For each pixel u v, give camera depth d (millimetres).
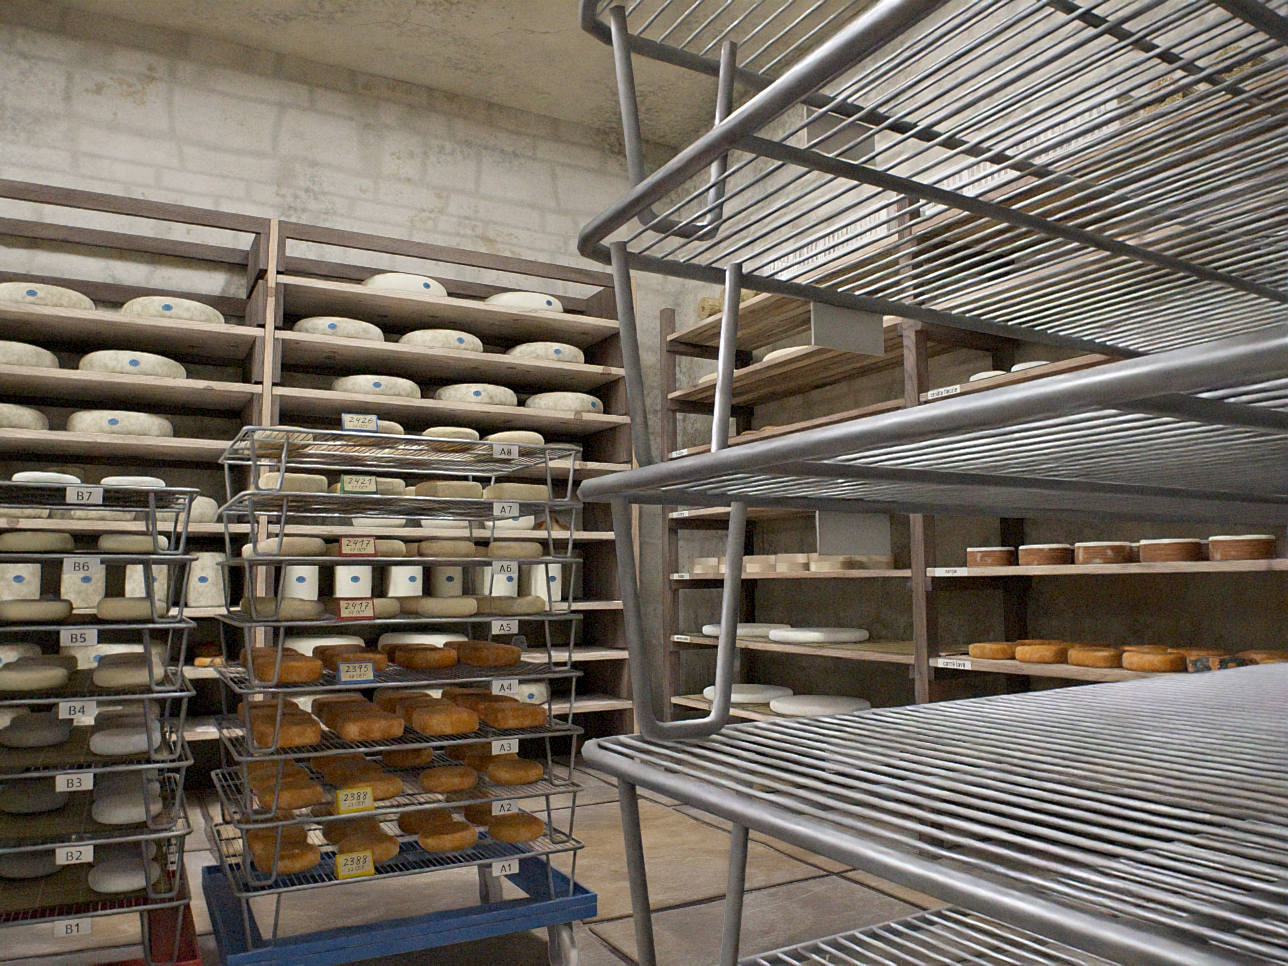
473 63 3840
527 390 4092
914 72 3222
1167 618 2358
